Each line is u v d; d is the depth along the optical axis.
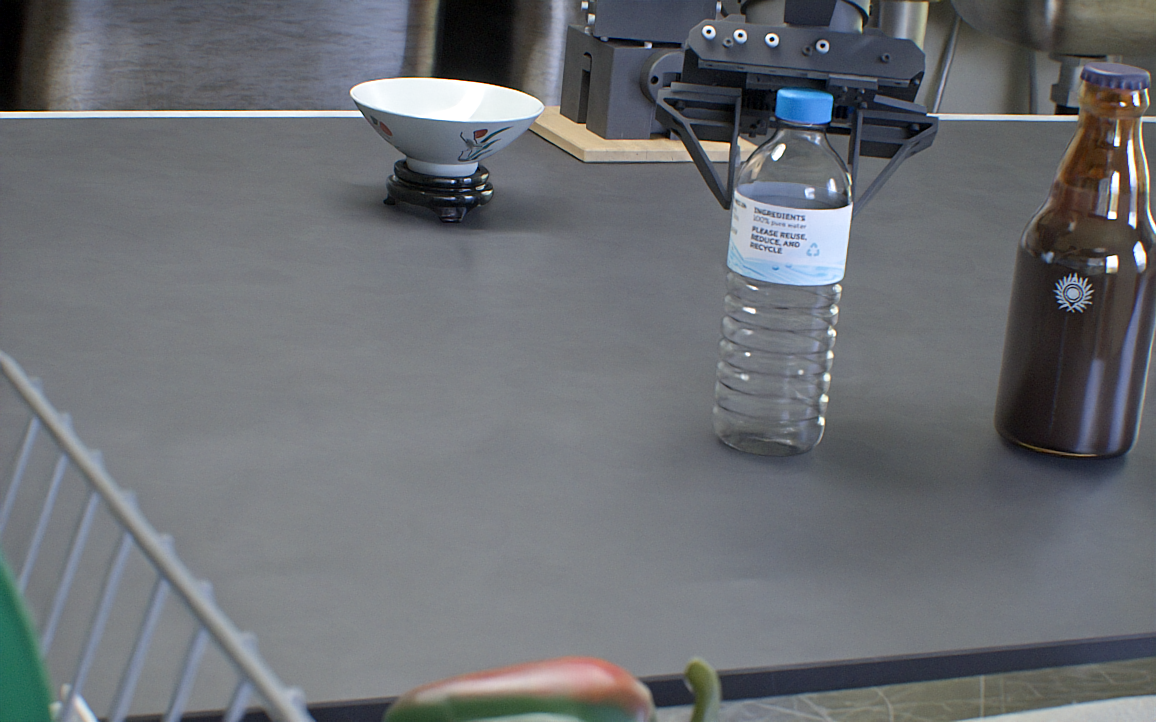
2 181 1.782
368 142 1.980
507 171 1.932
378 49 2.530
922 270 1.776
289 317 1.548
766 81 1.378
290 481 1.294
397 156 1.946
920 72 1.365
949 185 2.020
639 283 1.683
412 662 1.106
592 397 1.459
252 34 2.476
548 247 1.744
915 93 1.393
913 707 1.011
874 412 1.478
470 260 1.698
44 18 2.406
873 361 1.569
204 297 1.570
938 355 1.593
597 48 2.012
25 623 0.531
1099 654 1.199
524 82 2.617
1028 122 2.274
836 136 2.147
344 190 1.838
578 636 1.148
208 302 1.561
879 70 1.358
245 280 1.611
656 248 1.767
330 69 2.516
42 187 1.776
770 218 1.351
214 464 1.306
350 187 1.848
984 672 1.178
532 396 1.451
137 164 1.857
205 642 1.106
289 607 1.149
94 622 0.686
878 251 1.812
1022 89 3.611
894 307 1.684
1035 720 0.995
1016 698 1.027
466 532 1.252
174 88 2.461
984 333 1.647
